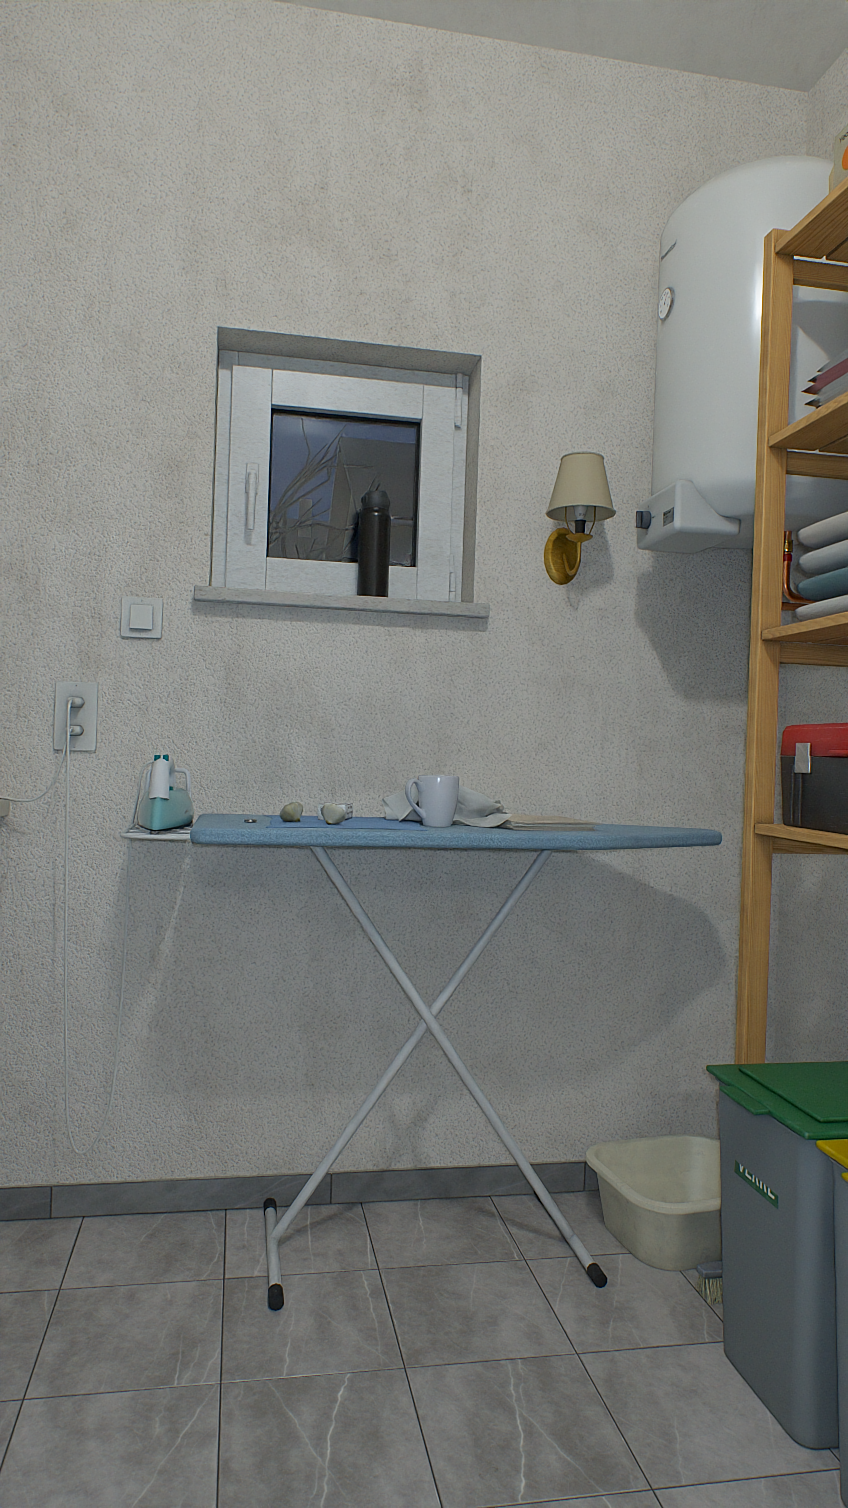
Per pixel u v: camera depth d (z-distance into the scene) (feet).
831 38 7.030
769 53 7.200
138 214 6.706
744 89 7.509
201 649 6.813
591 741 7.339
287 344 7.081
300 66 6.895
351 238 6.973
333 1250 6.353
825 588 5.205
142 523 6.732
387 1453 4.535
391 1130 7.093
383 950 6.242
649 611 7.413
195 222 6.775
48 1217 6.636
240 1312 5.623
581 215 7.282
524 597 7.233
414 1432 4.681
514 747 7.231
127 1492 4.246
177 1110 6.816
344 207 6.961
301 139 6.901
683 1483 4.410
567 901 7.318
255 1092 6.912
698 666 7.490
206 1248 6.324
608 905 7.377
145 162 6.710
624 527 7.369
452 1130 7.176
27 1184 6.640
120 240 6.686
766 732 5.626
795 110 7.588
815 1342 4.619
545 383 7.245
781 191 5.947
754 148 7.529
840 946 6.844
